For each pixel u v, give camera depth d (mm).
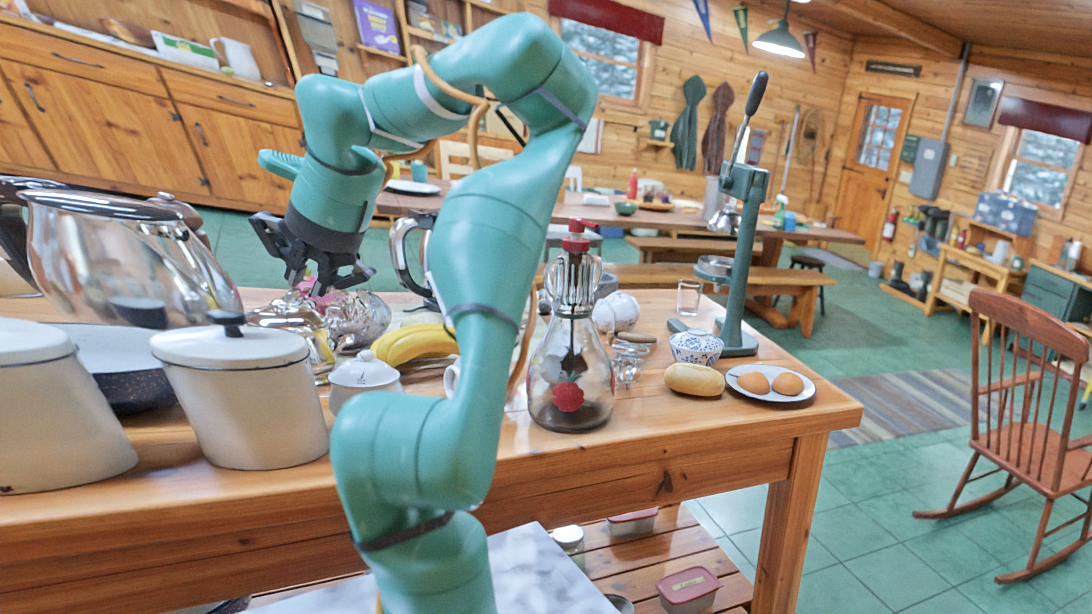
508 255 482
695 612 1628
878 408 3724
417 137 636
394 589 448
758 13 6008
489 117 4572
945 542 2662
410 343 935
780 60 6465
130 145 3502
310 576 789
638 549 1777
